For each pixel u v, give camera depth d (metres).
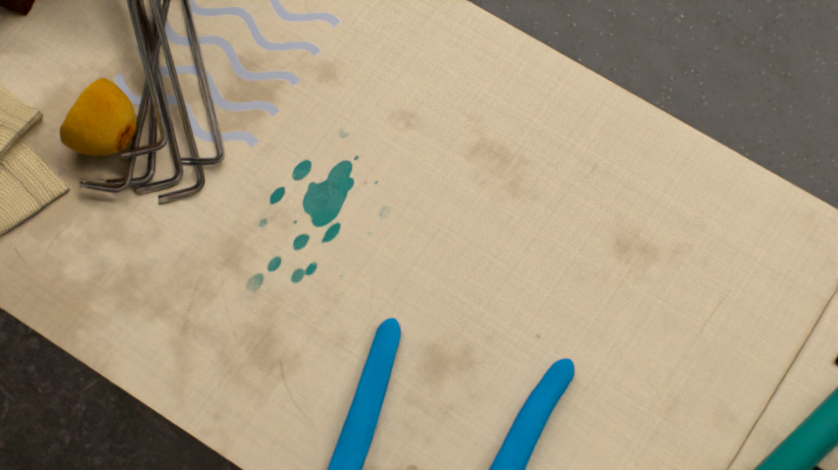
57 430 0.879
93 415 0.882
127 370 0.895
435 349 0.900
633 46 1.972
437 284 0.916
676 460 0.874
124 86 0.968
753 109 1.937
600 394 0.890
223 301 0.912
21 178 0.940
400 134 0.955
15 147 0.948
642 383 0.892
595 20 1.988
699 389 0.891
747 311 0.910
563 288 0.915
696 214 0.934
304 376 0.894
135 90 0.968
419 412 0.885
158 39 0.965
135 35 0.961
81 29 0.985
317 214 0.934
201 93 0.967
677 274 0.919
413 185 0.942
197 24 0.986
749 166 0.947
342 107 0.963
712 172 0.945
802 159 1.909
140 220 0.933
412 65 0.975
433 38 0.982
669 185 0.942
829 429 0.859
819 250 0.925
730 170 0.946
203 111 0.962
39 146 0.952
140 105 0.950
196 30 0.985
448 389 0.891
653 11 1.993
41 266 0.921
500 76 0.972
